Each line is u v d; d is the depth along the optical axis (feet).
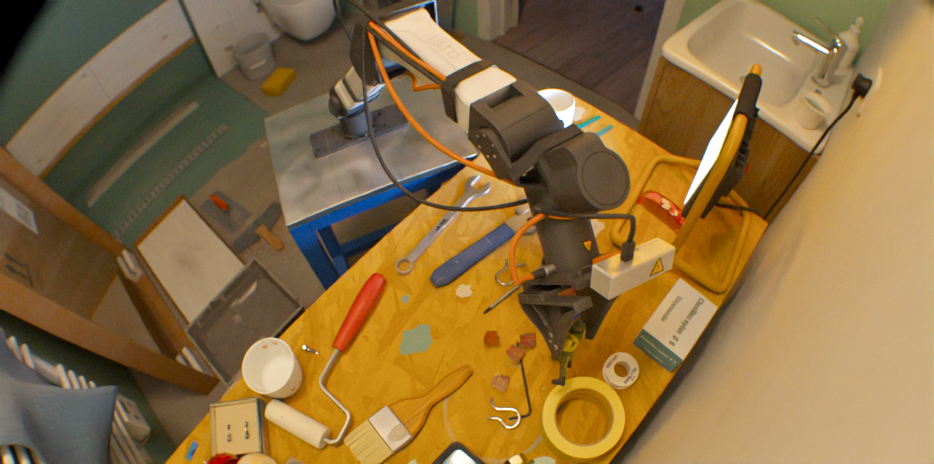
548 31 7.356
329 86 6.856
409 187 2.936
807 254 1.571
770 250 2.672
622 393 2.300
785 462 0.705
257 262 5.112
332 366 2.351
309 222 2.800
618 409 2.112
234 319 5.127
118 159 6.567
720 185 1.969
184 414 4.812
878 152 1.216
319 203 2.774
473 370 2.347
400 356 2.374
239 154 6.328
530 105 1.472
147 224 5.889
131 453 2.860
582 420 2.250
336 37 7.453
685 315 2.245
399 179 2.834
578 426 2.239
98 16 4.478
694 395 2.010
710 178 1.819
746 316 2.078
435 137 2.971
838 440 0.571
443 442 2.211
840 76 3.148
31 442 1.551
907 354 0.501
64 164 5.651
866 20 2.965
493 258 2.586
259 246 5.671
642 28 7.524
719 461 1.058
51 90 4.572
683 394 2.315
